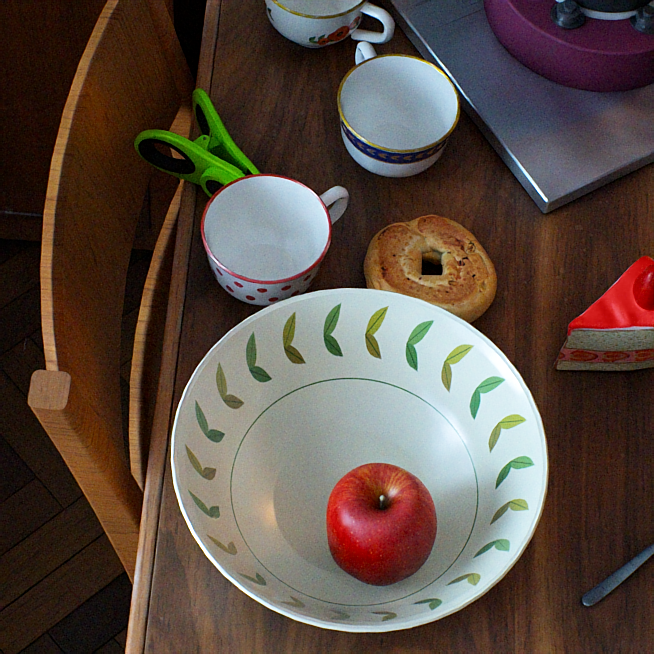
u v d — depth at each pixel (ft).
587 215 3.918
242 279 3.538
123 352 6.469
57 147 3.582
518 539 3.201
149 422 4.088
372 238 3.846
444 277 3.685
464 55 4.071
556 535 3.492
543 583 3.434
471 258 3.725
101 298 3.723
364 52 3.900
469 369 3.447
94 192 3.711
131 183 3.966
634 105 4.025
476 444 3.461
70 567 6.001
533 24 3.942
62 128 3.609
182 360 3.652
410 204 3.902
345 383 3.545
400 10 4.134
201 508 3.237
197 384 3.325
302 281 3.592
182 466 3.238
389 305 3.459
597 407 3.655
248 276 3.742
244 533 3.354
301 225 3.754
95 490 3.533
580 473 3.570
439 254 3.769
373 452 3.533
